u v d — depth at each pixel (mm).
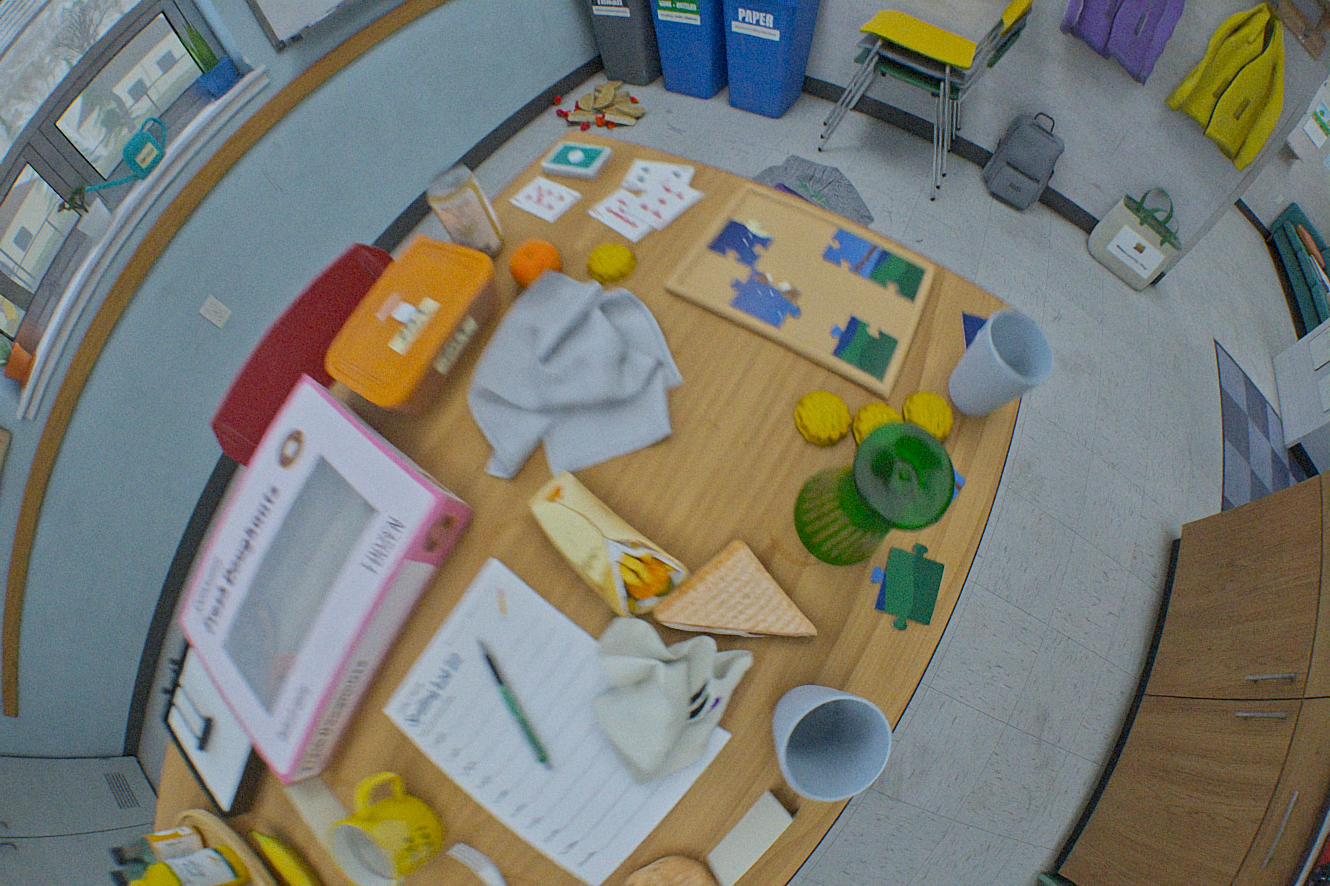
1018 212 1480
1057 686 917
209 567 371
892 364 459
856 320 480
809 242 525
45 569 534
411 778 355
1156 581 959
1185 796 410
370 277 572
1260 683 364
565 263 543
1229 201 738
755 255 518
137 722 926
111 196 559
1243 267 1388
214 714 334
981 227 1451
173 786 319
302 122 953
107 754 710
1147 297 1318
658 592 397
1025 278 1363
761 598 383
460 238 507
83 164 407
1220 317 1266
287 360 532
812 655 380
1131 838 484
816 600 397
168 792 313
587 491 410
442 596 419
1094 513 1067
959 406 440
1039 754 856
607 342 456
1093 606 976
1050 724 882
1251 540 580
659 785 348
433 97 1323
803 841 319
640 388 463
